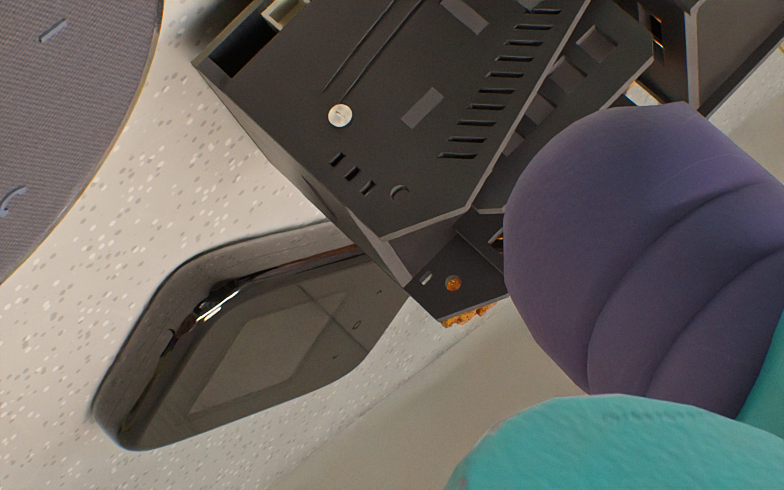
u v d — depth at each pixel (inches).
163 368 15.52
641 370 3.11
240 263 15.67
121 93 10.66
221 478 20.75
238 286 15.46
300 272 16.20
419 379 24.00
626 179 3.21
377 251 12.84
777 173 27.47
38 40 9.56
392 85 11.76
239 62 12.64
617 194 3.20
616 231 3.17
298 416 21.27
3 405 14.84
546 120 11.75
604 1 11.92
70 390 15.67
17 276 13.41
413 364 23.43
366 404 23.11
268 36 12.69
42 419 15.66
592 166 3.26
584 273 3.20
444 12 11.84
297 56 11.95
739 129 27.89
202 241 15.54
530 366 24.45
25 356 14.49
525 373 24.36
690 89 13.29
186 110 13.57
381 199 11.54
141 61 10.57
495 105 11.59
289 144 11.78
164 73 12.90
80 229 13.65
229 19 13.05
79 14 9.69
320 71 11.89
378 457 23.15
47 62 9.79
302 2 12.42
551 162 3.35
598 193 3.22
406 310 21.49
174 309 15.34
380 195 11.55
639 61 11.75
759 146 27.75
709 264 3.05
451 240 13.94
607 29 11.86
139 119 13.11
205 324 15.31
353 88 11.83
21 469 16.09
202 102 13.67
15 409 15.08
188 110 13.59
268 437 20.98
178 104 13.40
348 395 22.21
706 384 2.98
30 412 15.36
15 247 11.02
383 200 11.54
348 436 23.27
